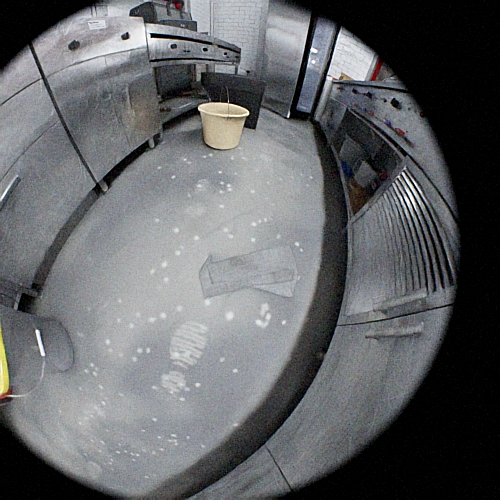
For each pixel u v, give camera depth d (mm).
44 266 523
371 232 325
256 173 763
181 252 592
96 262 581
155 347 456
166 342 465
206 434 283
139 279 554
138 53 257
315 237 606
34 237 392
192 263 575
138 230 635
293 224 634
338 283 512
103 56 171
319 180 773
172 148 870
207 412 341
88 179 554
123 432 258
